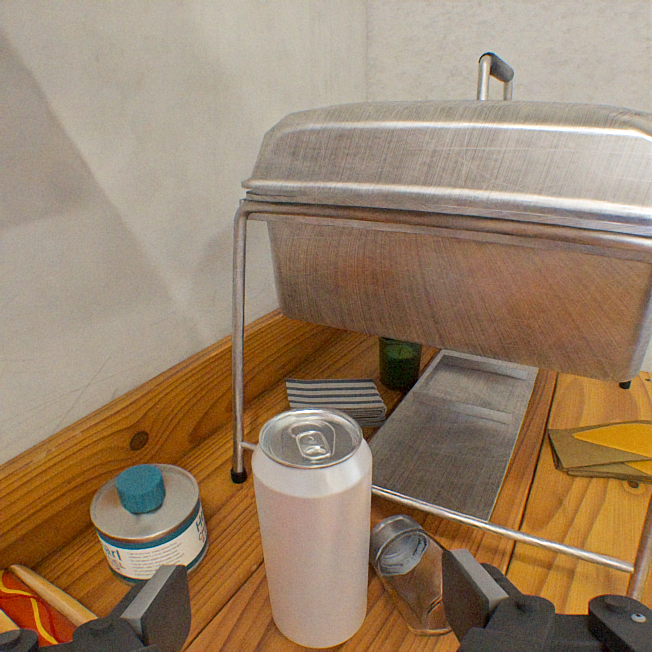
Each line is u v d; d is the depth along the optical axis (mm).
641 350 260
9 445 336
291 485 232
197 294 499
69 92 328
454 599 124
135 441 426
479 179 260
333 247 332
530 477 441
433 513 347
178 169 442
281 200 322
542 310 276
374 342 740
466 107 262
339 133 297
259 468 245
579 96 599
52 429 369
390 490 364
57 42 309
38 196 325
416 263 306
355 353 706
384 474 382
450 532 383
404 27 680
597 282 254
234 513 410
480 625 102
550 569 339
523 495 418
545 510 398
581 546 356
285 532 243
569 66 591
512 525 385
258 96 521
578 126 232
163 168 426
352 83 700
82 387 391
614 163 224
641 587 279
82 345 384
